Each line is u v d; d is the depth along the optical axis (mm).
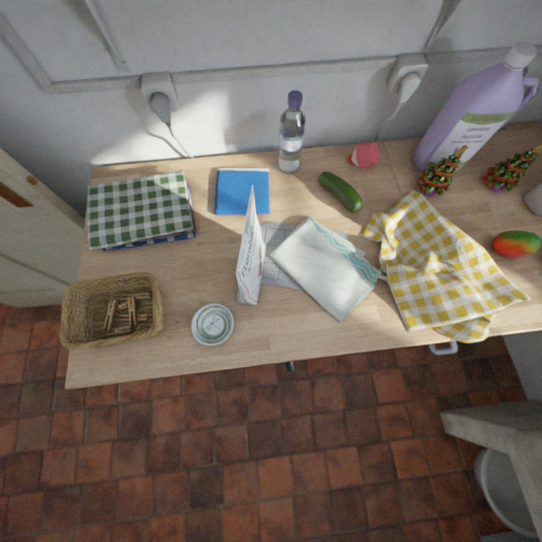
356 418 1383
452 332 620
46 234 885
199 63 595
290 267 672
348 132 824
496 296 599
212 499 1267
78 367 607
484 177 779
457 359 1487
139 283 627
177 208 686
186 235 709
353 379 1445
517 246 642
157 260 695
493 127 638
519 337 1425
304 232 707
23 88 600
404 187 774
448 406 1403
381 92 712
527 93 607
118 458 1321
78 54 553
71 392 1420
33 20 495
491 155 814
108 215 675
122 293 649
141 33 532
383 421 1379
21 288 1320
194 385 1433
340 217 739
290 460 1325
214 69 606
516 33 614
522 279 681
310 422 1376
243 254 476
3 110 640
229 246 709
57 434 1354
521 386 1440
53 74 581
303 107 727
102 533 1224
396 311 652
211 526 1234
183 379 1443
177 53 572
